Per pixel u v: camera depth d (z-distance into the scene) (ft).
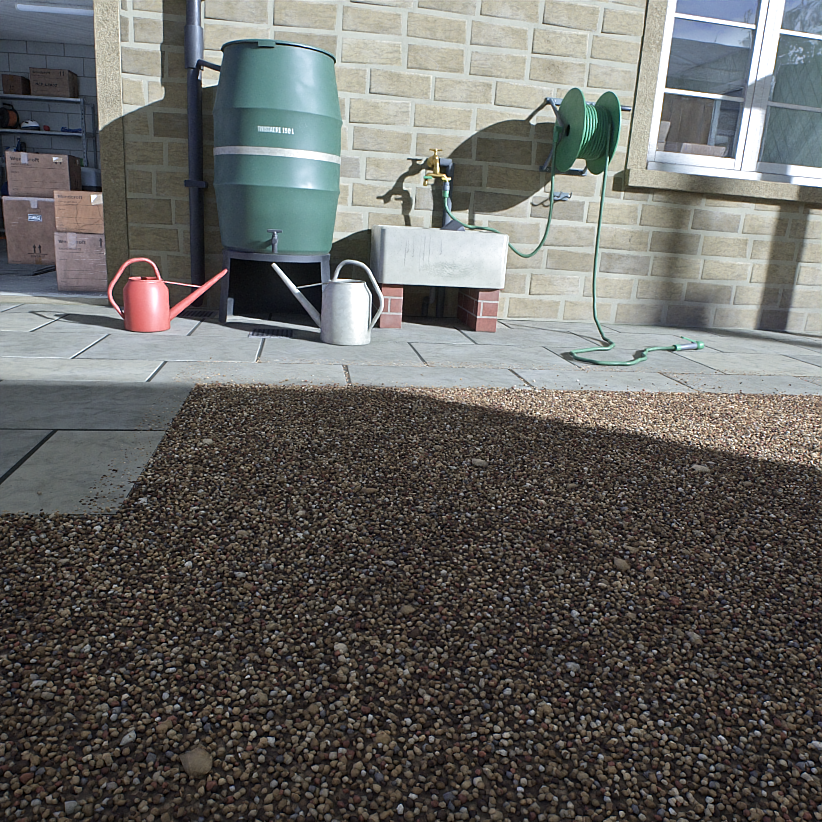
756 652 2.760
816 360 9.868
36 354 7.154
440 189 11.059
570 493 4.342
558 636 2.809
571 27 10.630
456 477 4.520
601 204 10.282
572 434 5.584
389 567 3.319
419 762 2.128
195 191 10.166
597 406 6.557
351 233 11.038
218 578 3.090
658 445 5.429
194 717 2.253
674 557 3.553
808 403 7.210
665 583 3.296
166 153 10.234
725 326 12.636
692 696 2.495
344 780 2.023
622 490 4.477
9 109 26.427
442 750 2.183
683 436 5.712
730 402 7.014
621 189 11.546
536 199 11.360
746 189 11.743
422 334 9.852
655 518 4.042
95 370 6.637
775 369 8.960
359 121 10.540
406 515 3.889
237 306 10.576
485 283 10.052
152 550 3.287
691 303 12.390
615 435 5.681
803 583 3.391
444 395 6.565
